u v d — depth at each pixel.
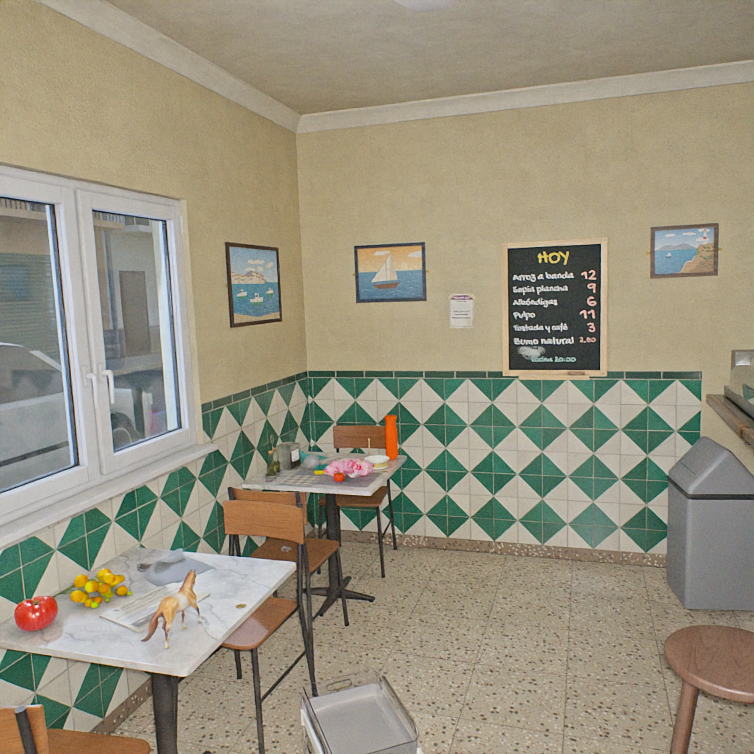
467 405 4.167
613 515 3.992
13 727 1.444
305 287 4.384
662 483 3.884
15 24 2.172
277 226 4.016
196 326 3.187
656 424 3.851
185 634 1.904
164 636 1.897
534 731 2.545
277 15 2.652
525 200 3.900
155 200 2.935
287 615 2.616
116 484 2.602
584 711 2.653
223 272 3.422
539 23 2.830
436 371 4.197
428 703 2.740
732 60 3.406
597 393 3.925
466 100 3.874
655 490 3.901
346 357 4.364
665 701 2.697
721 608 3.391
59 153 2.355
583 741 2.480
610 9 2.711
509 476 4.148
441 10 2.661
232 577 2.276
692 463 3.483
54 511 2.296
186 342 3.129
